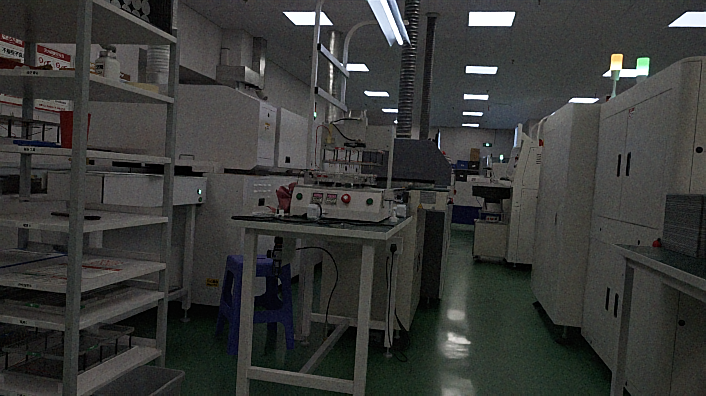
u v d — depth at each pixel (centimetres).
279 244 241.9
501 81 1099.3
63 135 136.6
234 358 254.4
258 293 346.6
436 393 228.0
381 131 247.2
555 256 326.1
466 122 1857.8
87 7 130.3
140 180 246.6
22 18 152.8
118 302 158.8
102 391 143.2
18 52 457.6
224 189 312.1
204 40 777.6
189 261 307.7
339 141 251.5
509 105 1392.9
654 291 201.9
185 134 345.6
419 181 460.2
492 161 2016.3
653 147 214.3
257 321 265.0
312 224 190.4
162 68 356.8
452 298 419.9
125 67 602.8
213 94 340.5
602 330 266.0
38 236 495.4
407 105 417.8
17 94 175.3
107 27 156.7
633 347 220.0
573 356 291.9
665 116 204.0
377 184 460.6
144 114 351.3
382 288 288.2
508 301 422.3
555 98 1258.9
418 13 416.7
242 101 336.5
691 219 167.5
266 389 220.6
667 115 202.1
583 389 243.8
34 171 250.5
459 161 1980.2
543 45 805.1
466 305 398.6
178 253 319.8
